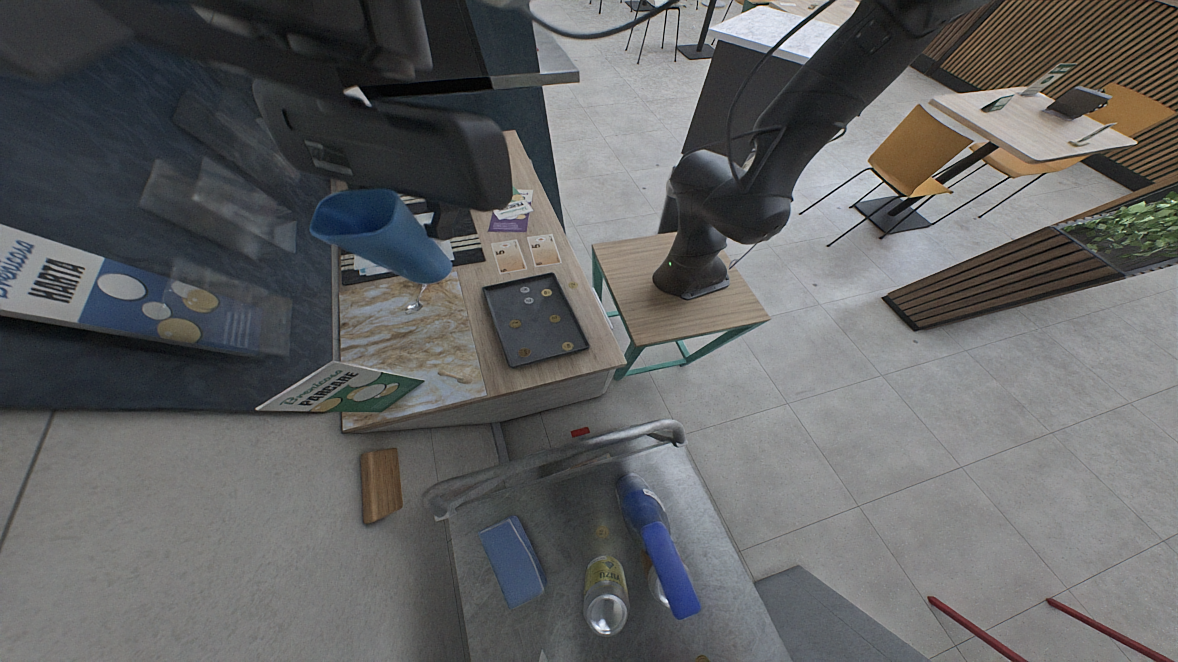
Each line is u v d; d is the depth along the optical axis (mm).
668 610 477
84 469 253
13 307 229
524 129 1057
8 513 215
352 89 659
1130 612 1136
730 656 455
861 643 788
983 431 1435
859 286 1818
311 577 388
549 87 2752
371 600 454
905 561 1179
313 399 386
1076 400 1532
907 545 1204
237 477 353
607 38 3298
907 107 2877
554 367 588
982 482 1328
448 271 305
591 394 1177
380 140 207
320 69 166
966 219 2151
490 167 205
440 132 185
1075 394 1548
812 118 371
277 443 410
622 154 2328
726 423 1399
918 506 1272
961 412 1475
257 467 376
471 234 735
